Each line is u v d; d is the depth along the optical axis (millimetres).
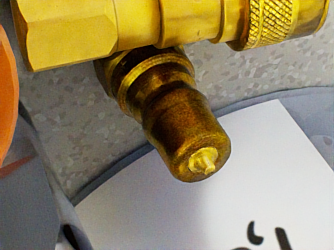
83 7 171
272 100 237
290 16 180
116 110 222
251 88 238
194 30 180
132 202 223
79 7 171
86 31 173
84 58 177
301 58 238
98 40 175
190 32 180
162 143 184
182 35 180
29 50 172
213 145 183
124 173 229
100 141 227
